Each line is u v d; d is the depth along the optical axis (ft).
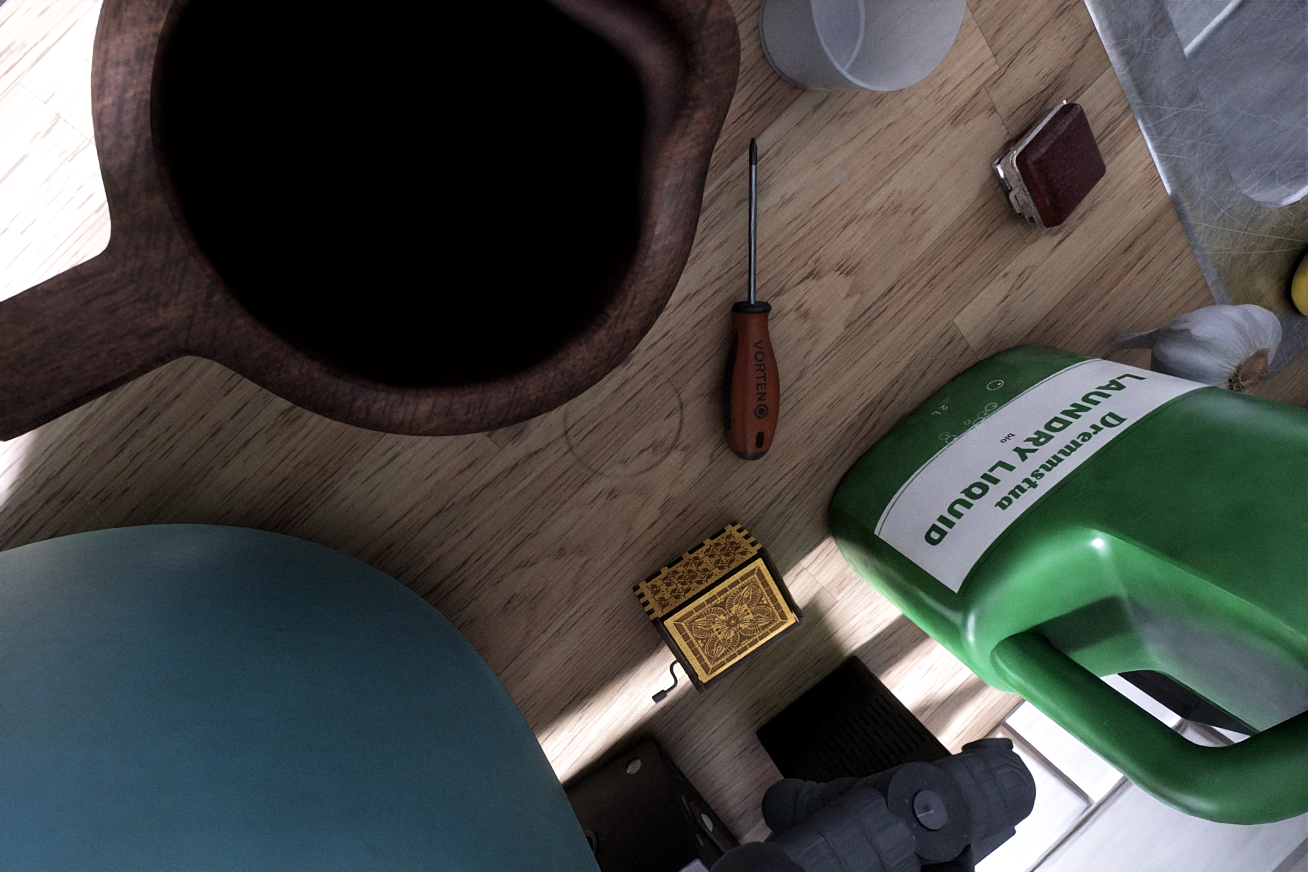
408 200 0.936
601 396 1.132
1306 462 0.836
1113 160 1.284
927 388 1.315
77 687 0.456
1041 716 1.605
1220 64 1.823
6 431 0.438
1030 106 1.202
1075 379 1.149
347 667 0.588
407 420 0.491
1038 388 1.171
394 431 0.496
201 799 0.394
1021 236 1.275
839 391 1.260
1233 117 1.682
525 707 1.266
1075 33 1.185
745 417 1.130
